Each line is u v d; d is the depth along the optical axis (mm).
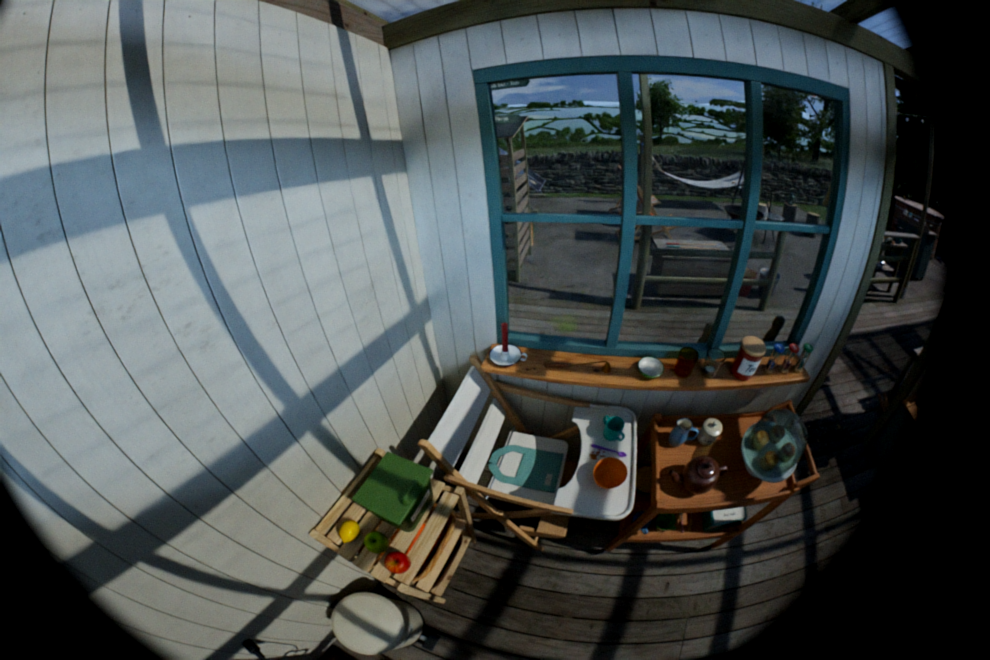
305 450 588
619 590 521
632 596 462
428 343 1186
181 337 361
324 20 615
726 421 672
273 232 556
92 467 135
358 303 807
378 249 886
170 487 257
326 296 697
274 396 533
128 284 280
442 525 608
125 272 276
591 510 579
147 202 311
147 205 311
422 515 636
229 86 422
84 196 207
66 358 159
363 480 727
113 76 213
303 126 605
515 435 1098
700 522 531
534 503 635
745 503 344
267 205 539
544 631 434
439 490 731
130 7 193
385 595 686
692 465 536
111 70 206
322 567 522
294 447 558
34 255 128
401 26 804
